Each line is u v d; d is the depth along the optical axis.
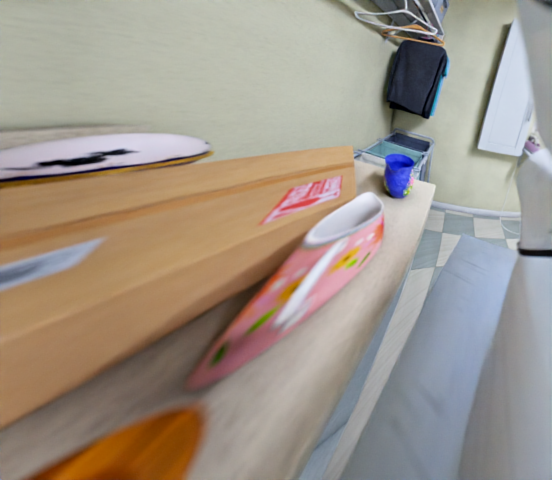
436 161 1.421
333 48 0.530
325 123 0.570
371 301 0.202
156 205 0.239
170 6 0.373
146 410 0.182
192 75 0.392
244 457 0.164
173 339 0.203
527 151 1.458
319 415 0.168
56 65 0.347
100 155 0.321
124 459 0.155
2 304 0.186
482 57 1.412
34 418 0.189
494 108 1.354
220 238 0.205
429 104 1.018
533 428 0.124
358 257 0.212
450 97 1.390
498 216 1.628
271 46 0.436
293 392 0.175
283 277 0.185
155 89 0.380
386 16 0.739
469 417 0.203
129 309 0.188
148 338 0.200
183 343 0.200
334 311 0.199
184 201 0.242
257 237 0.204
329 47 0.520
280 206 0.230
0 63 0.335
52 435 0.183
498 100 1.354
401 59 0.920
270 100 0.454
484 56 1.415
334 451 0.526
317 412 0.169
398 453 0.192
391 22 0.805
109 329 0.188
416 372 0.210
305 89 0.495
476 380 0.214
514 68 1.360
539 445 0.122
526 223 0.174
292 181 0.267
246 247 0.203
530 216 0.172
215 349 0.185
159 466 0.151
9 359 0.176
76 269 0.198
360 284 0.212
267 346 0.188
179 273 0.191
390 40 0.876
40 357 0.180
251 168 0.291
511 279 0.171
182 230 0.215
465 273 0.285
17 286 0.193
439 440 0.196
